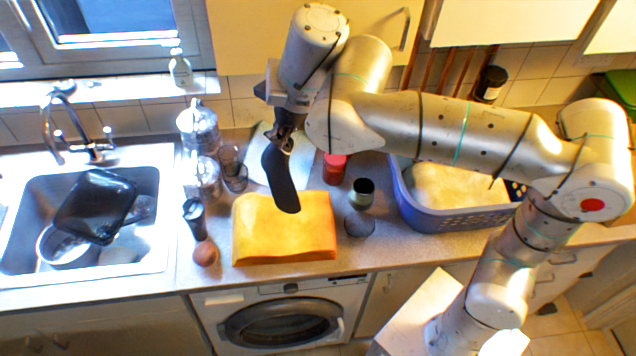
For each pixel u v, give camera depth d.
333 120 0.667
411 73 1.445
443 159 0.669
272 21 0.950
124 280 1.272
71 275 1.272
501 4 1.024
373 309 1.689
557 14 1.070
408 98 0.668
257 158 1.546
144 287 1.262
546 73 1.653
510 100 1.746
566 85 1.722
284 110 0.885
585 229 1.443
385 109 0.665
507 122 0.630
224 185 1.486
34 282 1.253
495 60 1.499
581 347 2.121
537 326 2.173
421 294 1.335
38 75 1.488
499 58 1.560
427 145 0.659
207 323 1.600
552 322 2.188
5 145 1.548
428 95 0.676
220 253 1.336
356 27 0.993
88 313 1.354
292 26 0.729
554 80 1.690
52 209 1.592
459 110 0.648
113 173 1.528
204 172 1.364
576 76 1.689
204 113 1.449
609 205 0.612
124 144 1.574
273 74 0.840
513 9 1.040
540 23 1.085
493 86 1.408
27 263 1.417
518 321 0.895
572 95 1.774
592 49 1.149
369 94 0.684
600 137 0.634
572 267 1.630
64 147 1.554
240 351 1.932
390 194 1.493
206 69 1.576
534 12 1.056
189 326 1.562
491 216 1.322
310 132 0.706
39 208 1.526
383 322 1.836
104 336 1.524
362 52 0.742
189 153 1.500
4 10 1.296
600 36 1.117
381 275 1.436
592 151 0.620
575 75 1.684
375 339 1.249
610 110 0.668
